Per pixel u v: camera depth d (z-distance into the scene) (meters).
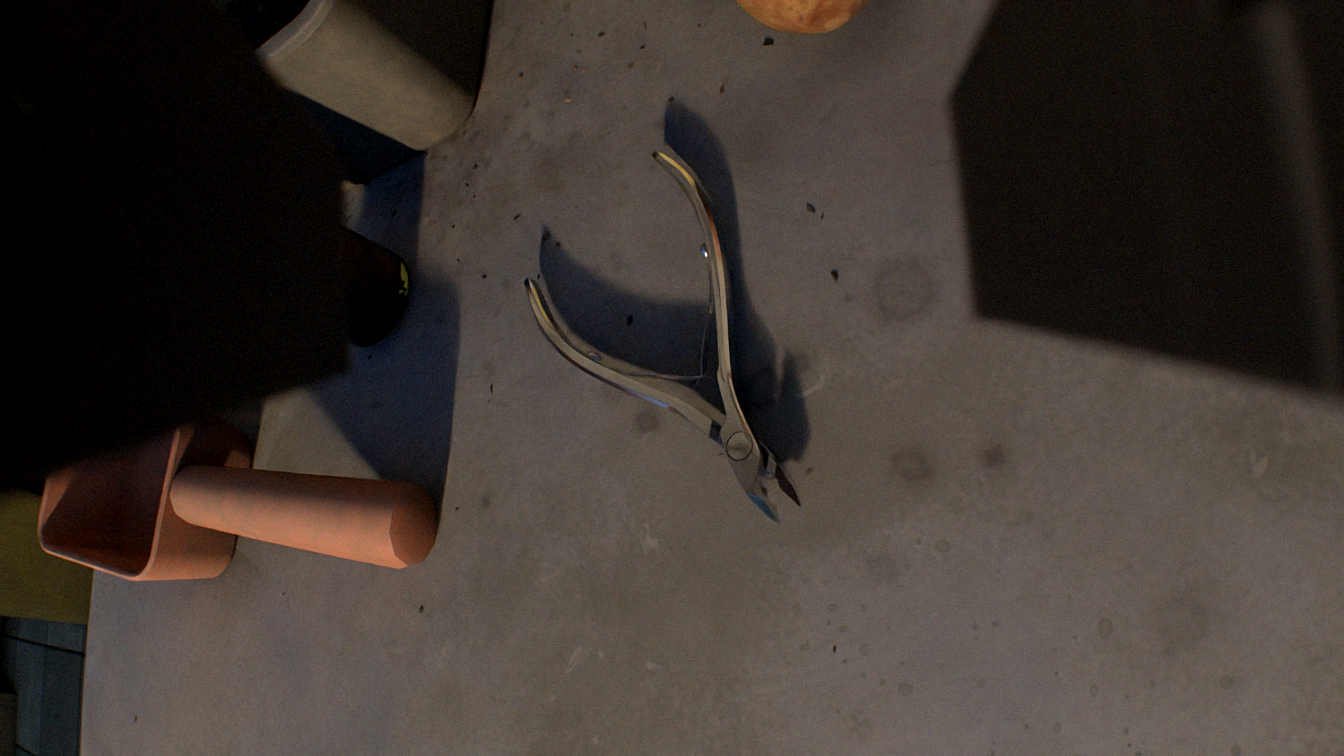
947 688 0.160
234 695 0.283
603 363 0.231
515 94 0.290
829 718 0.171
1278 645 0.129
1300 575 0.130
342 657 0.255
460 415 0.256
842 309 0.197
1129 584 0.147
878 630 0.171
